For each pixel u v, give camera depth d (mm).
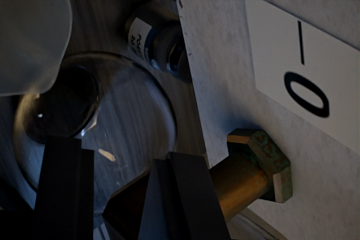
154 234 101
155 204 104
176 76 717
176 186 101
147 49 728
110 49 757
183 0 250
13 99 711
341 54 194
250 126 259
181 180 102
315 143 231
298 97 222
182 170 105
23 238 96
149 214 109
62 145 106
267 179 251
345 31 190
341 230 246
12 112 717
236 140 256
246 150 253
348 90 200
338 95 205
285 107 234
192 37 259
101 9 727
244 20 226
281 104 232
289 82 222
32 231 82
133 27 741
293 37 208
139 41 735
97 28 735
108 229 241
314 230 262
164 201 98
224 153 288
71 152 104
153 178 110
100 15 729
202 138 910
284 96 228
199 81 273
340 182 231
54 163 100
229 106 264
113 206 236
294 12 203
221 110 271
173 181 105
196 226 90
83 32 726
